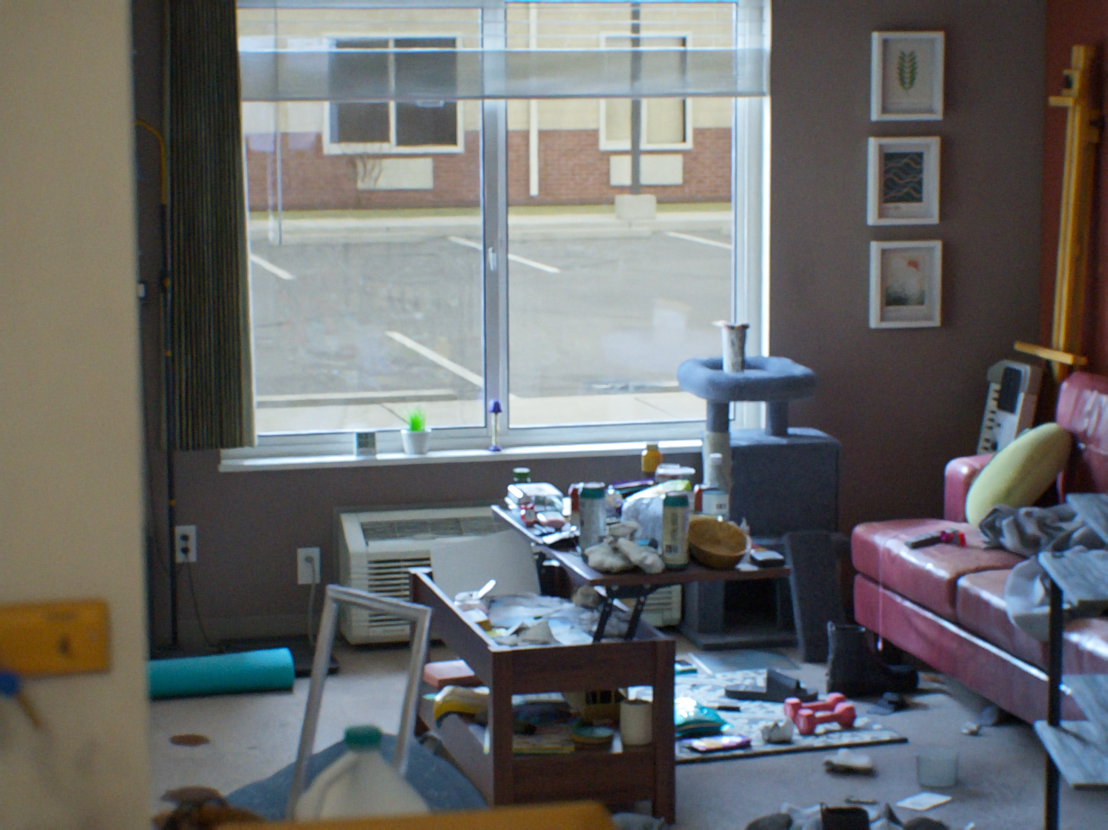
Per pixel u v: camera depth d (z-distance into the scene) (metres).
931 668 7.945
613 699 6.582
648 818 6.109
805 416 8.687
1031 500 7.614
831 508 8.342
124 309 2.021
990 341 8.812
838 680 7.576
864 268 8.667
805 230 8.599
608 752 6.286
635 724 6.345
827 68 8.542
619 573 6.252
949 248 8.730
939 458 8.824
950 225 8.720
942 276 8.738
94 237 2.008
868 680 7.601
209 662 7.675
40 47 1.979
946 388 8.796
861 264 8.662
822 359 8.674
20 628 2.021
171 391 8.026
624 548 6.235
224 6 7.970
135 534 2.046
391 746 5.280
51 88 1.985
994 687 7.008
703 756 6.919
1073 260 8.363
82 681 2.052
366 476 8.351
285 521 8.307
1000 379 8.566
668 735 6.298
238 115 8.023
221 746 7.090
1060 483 7.865
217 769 6.862
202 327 8.091
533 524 6.909
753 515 8.295
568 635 6.462
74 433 2.024
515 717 6.562
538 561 7.170
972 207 8.731
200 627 8.274
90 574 2.042
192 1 7.961
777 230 8.575
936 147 8.623
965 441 8.839
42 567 2.032
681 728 7.108
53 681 2.046
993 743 7.082
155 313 8.119
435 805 5.181
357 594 4.275
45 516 2.028
